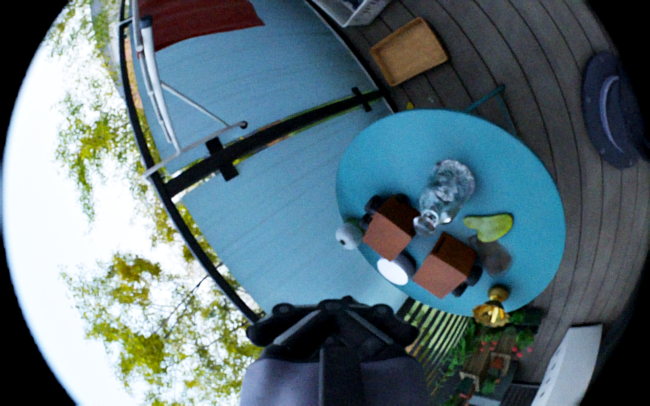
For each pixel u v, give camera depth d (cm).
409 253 46.2
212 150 49.8
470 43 51.6
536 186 17.8
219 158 50.0
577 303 43.1
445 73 68.6
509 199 22.1
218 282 44.4
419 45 67.9
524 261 23.1
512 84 48.7
